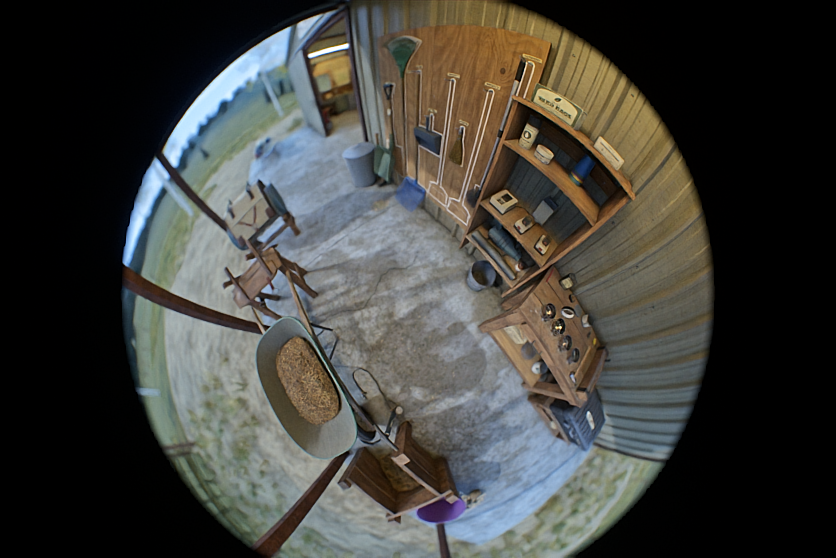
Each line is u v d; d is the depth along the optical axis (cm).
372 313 176.0
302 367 98.9
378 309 177.3
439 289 184.6
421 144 127.2
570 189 46.9
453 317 176.4
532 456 125.5
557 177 48.4
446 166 127.4
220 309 168.0
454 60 38.8
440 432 142.3
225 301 172.5
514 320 108.2
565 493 83.5
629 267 45.3
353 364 160.7
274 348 104.7
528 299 94.3
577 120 22.3
